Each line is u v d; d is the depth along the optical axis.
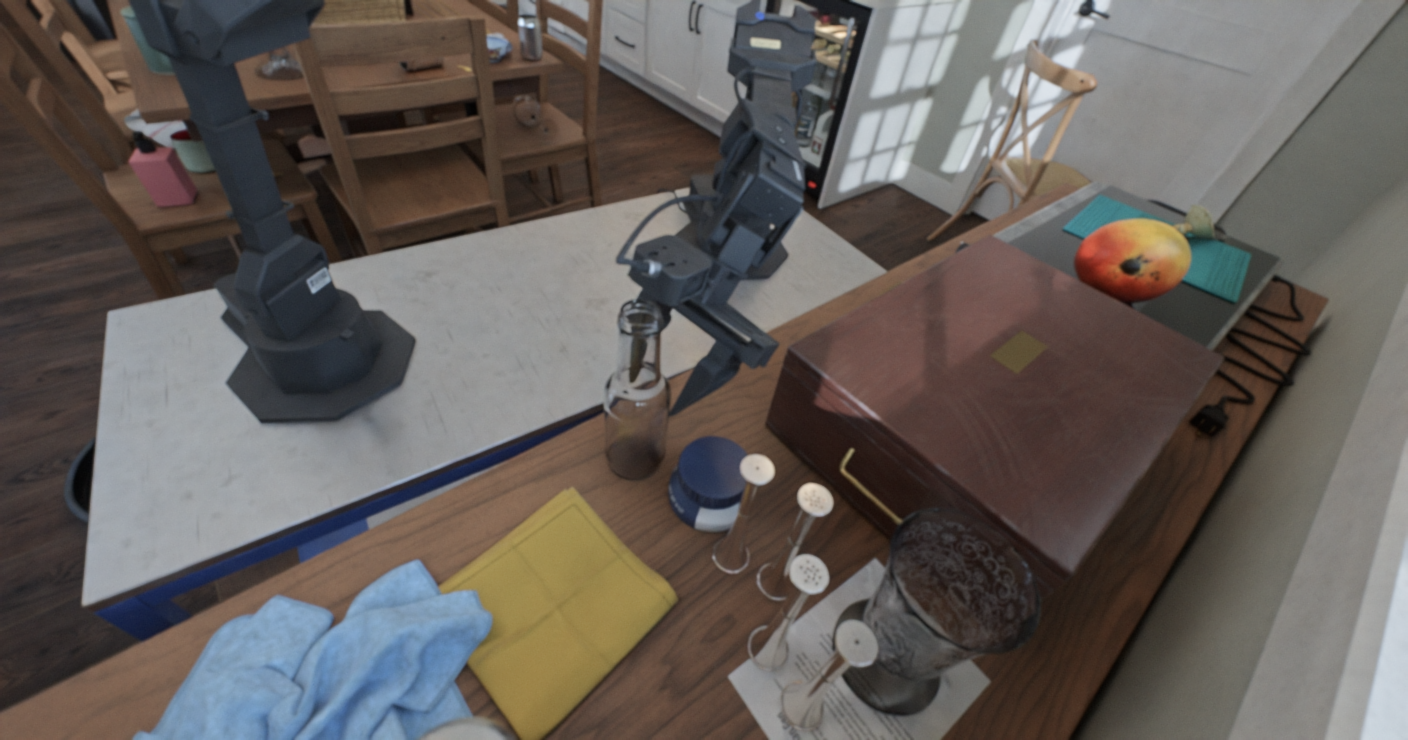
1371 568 0.228
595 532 0.498
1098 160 2.431
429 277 0.889
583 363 0.789
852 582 0.498
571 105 3.411
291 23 0.459
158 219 1.423
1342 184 1.836
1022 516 0.419
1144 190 2.345
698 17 2.952
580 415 0.733
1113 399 0.525
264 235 0.581
